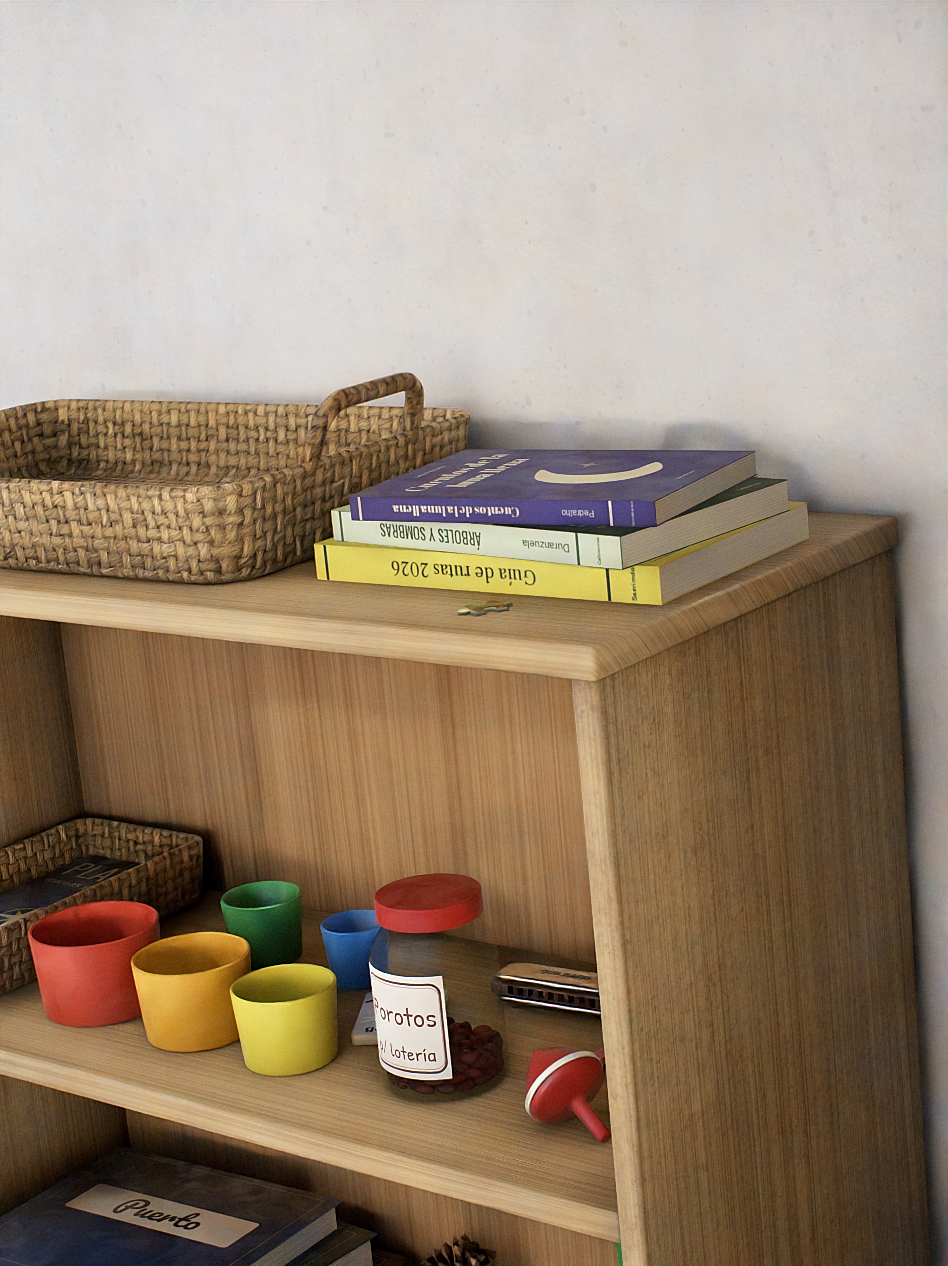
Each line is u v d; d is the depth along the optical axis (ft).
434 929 5.017
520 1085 5.140
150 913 5.790
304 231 5.856
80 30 6.134
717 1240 4.722
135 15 6.013
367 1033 5.404
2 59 6.322
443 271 5.637
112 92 6.120
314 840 6.192
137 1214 6.246
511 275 5.525
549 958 5.790
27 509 5.158
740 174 5.114
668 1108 4.558
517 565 4.637
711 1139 4.678
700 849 4.573
